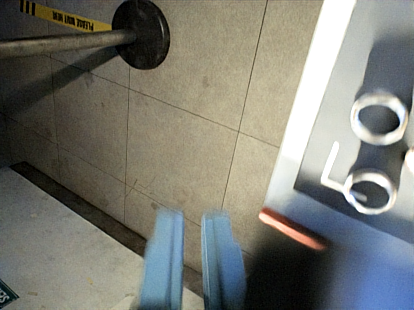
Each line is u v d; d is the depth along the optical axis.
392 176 0.350
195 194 1.715
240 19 1.260
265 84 1.295
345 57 0.336
